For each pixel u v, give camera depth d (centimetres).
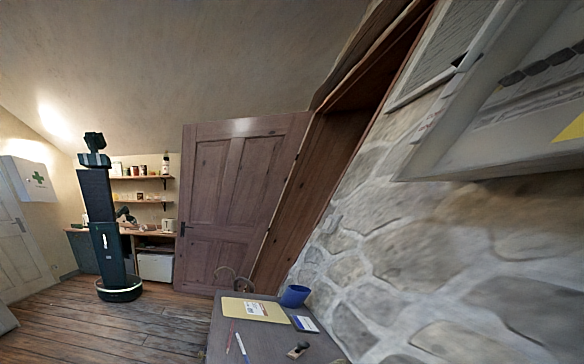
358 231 51.9
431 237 34.1
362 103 95.3
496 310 24.4
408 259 36.9
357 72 73.9
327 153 114.9
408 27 55.2
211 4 78.2
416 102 43.2
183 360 121.7
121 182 218.4
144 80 114.0
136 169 197.5
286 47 90.6
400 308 36.6
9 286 181.2
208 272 189.0
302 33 84.8
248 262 169.2
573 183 20.8
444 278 30.9
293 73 102.0
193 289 209.2
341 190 64.3
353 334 46.0
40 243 202.1
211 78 109.0
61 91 127.4
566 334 19.3
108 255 159.5
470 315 26.8
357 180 57.1
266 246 160.6
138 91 121.9
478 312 26.1
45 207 198.7
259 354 45.4
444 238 32.0
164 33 89.7
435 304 31.2
